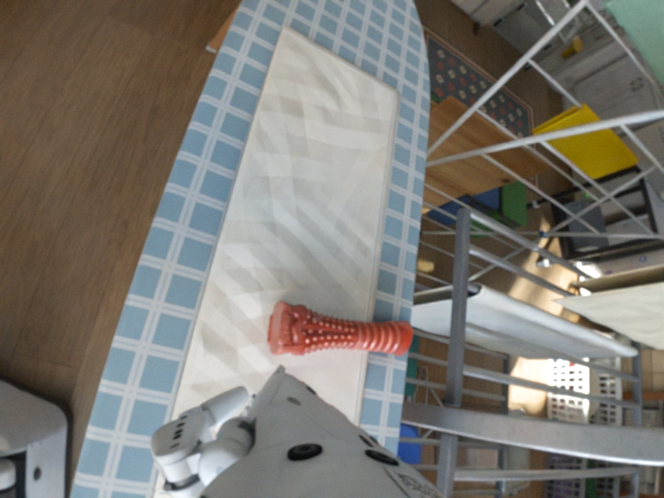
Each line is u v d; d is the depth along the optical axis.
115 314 1.143
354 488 0.063
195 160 0.448
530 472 0.576
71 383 1.040
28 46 1.161
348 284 0.510
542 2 2.526
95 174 1.200
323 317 0.442
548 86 3.021
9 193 1.059
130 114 1.298
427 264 1.838
